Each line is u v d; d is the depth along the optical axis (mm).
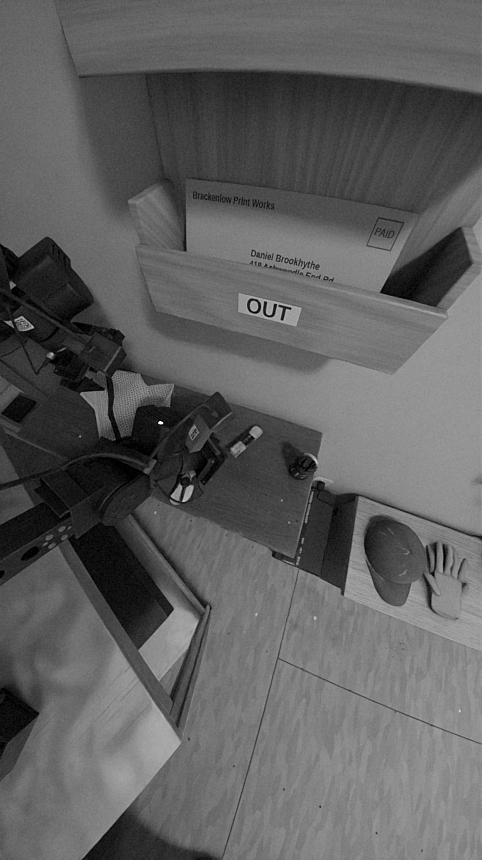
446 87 88
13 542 165
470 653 919
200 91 161
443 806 710
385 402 395
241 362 449
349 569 700
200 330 414
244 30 93
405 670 903
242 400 573
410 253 203
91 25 104
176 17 95
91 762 333
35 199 299
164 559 1007
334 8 80
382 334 204
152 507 1221
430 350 285
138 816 719
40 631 413
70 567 466
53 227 331
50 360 327
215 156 194
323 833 694
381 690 877
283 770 777
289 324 233
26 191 293
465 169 147
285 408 532
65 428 541
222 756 797
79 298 264
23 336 524
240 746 810
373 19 79
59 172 258
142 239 221
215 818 718
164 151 203
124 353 290
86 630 415
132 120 196
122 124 201
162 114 180
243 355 430
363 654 933
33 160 254
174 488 460
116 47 110
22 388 595
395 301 179
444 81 86
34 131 226
